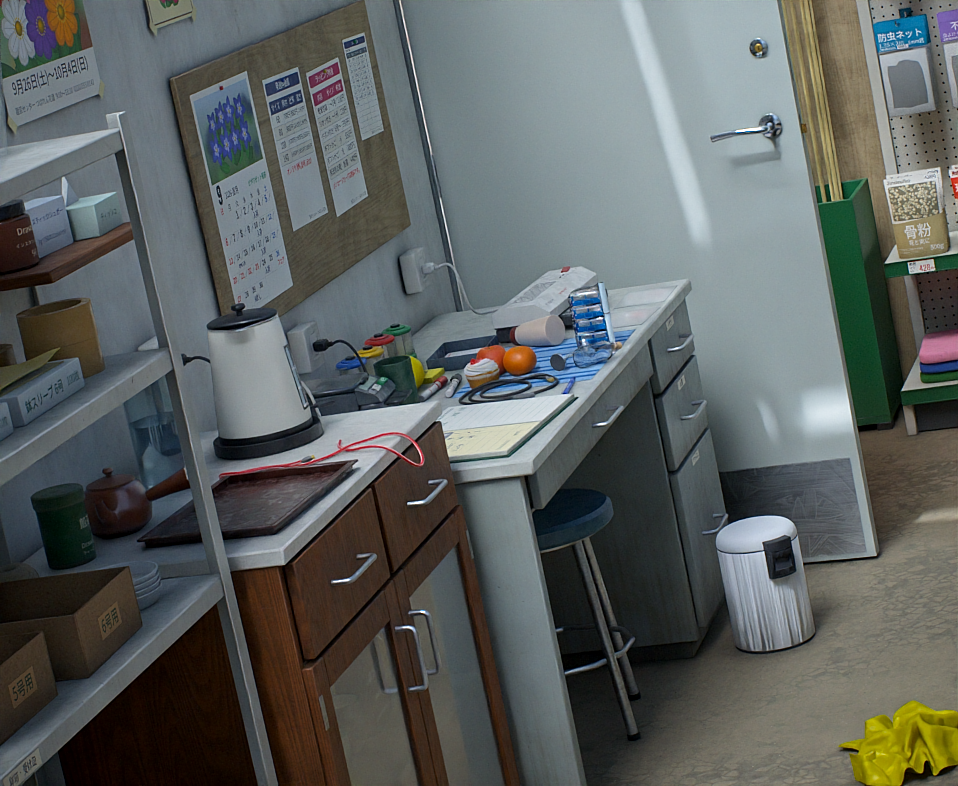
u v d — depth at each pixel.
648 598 5.768
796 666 5.604
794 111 6.009
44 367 3.636
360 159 5.807
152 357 3.788
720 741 5.272
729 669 5.669
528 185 6.246
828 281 6.089
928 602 5.833
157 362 3.778
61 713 3.404
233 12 5.283
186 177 4.961
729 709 5.436
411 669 4.359
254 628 3.974
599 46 6.114
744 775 5.076
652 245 6.187
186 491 4.396
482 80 6.220
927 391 7.132
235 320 4.541
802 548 6.248
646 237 6.187
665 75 6.082
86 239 4.209
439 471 4.618
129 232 4.225
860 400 7.287
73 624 3.515
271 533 4.015
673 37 6.055
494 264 6.319
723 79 6.042
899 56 7.178
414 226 6.134
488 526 4.762
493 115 6.232
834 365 6.120
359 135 5.821
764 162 6.058
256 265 5.176
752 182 6.078
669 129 6.109
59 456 4.335
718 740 5.280
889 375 7.346
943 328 7.497
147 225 3.798
